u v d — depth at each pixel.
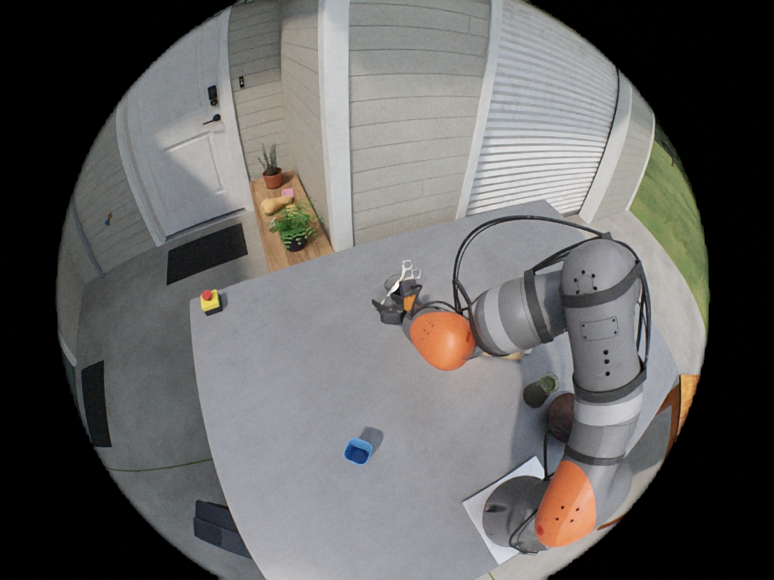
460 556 0.604
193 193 2.265
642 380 0.332
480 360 1.000
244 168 2.265
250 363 0.961
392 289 1.006
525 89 1.456
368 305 1.123
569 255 0.398
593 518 0.303
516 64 1.283
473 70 1.112
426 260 1.270
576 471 0.364
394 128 1.235
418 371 0.973
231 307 1.094
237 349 0.989
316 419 0.863
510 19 1.003
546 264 0.525
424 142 1.352
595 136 2.018
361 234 1.641
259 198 1.986
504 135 1.685
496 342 0.545
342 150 1.205
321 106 1.074
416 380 0.954
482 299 0.575
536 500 0.528
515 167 1.961
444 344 0.646
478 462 0.790
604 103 1.707
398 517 0.691
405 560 0.604
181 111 1.671
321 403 0.895
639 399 0.337
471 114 1.313
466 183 1.644
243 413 0.854
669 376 0.912
